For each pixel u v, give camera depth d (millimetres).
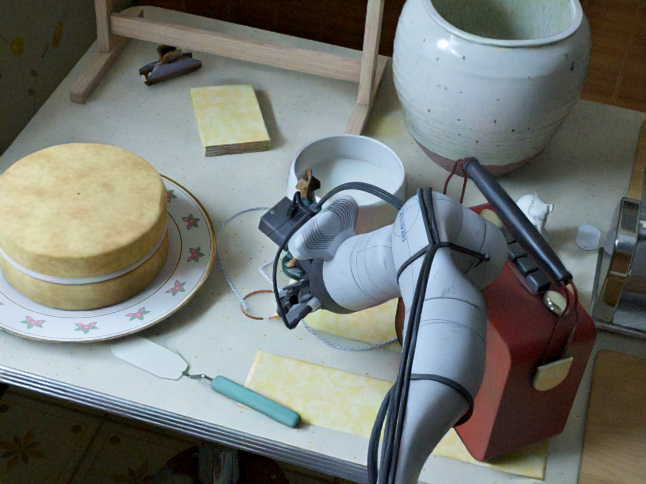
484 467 1189
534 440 1187
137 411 1229
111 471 2040
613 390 1263
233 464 1882
